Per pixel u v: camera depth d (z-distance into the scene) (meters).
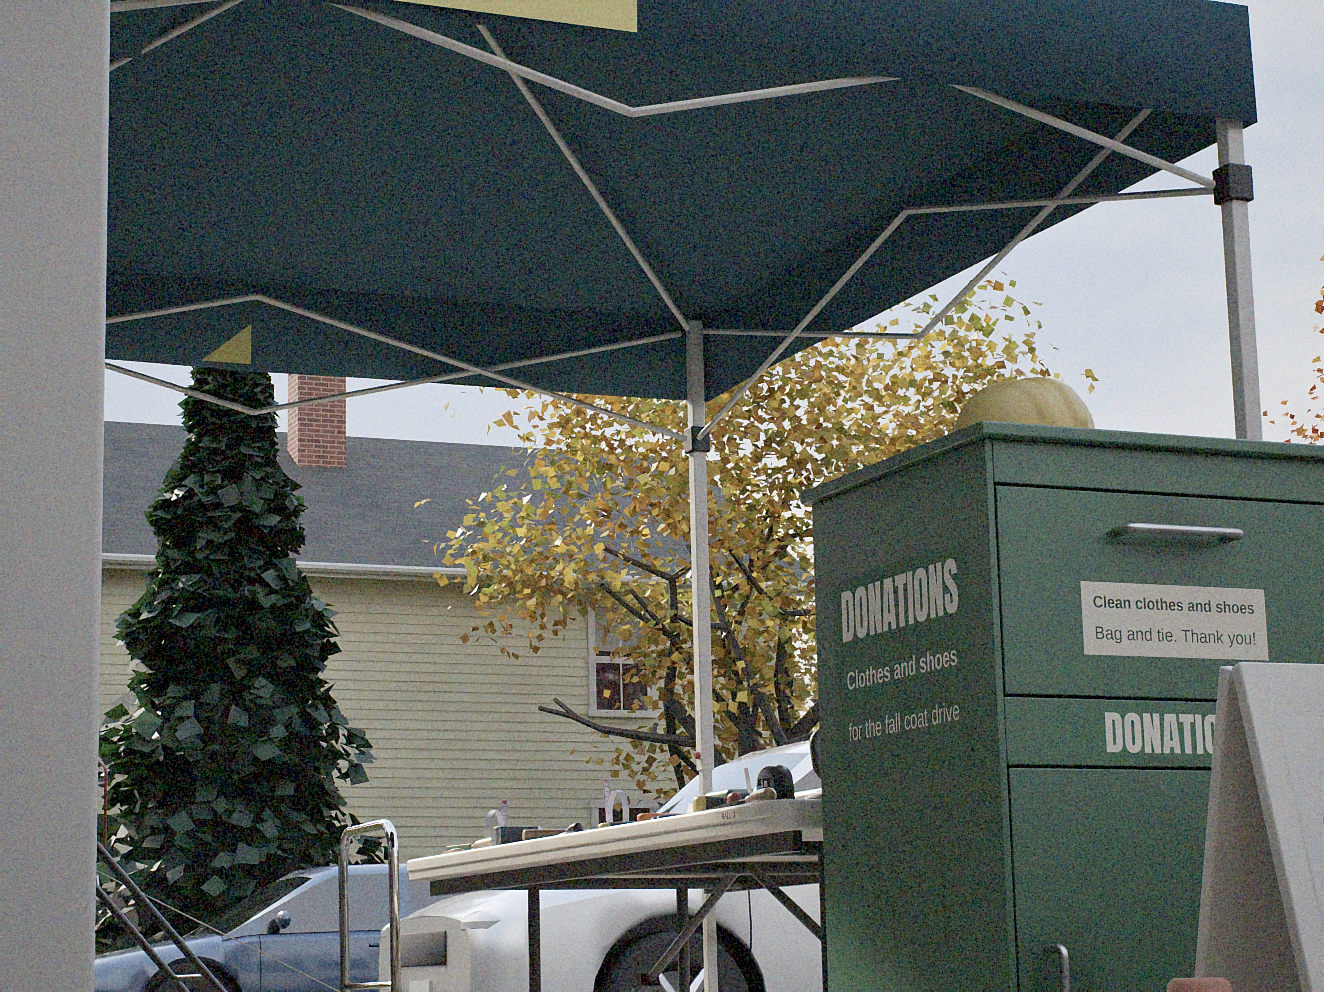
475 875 5.395
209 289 5.866
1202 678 3.635
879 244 5.435
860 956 3.811
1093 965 3.486
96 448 1.280
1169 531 3.601
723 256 5.961
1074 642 3.563
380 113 5.513
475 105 5.556
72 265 1.292
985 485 3.554
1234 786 2.743
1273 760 2.670
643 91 5.382
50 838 1.239
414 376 6.023
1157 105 4.249
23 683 1.246
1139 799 3.560
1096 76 4.212
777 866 5.012
